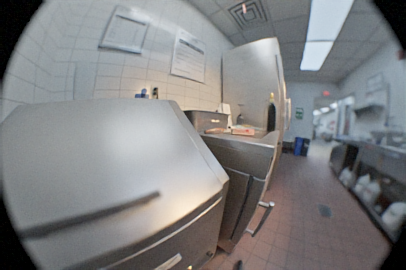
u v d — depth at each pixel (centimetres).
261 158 24.8
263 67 82.3
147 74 58.5
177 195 14.5
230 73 112.0
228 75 114.6
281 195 100.2
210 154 26.9
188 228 14.9
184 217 13.7
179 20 58.0
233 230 35.3
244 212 29.7
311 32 51.2
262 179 25.3
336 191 63.8
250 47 84.3
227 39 126.2
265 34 99.7
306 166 166.4
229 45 133.2
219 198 22.2
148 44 49.4
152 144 18.6
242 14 69.9
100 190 7.6
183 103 90.7
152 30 45.9
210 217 20.8
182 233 13.7
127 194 10.0
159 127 22.8
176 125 26.8
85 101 12.4
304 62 129.3
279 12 47.7
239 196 30.8
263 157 24.4
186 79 87.2
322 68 113.0
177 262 13.2
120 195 9.2
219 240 42.6
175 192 14.7
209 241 24.8
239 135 38.3
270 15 57.9
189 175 18.6
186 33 69.8
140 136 18.0
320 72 130.6
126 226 7.0
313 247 23.6
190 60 84.3
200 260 24.1
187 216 14.3
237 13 68.6
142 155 15.7
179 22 59.1
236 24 92.2
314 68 129.6
